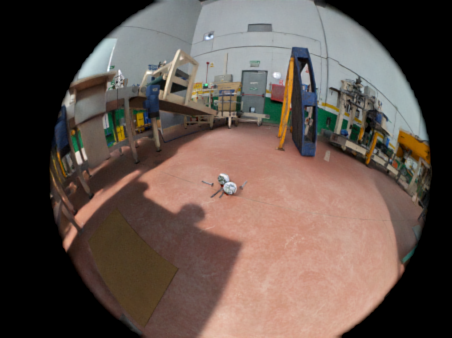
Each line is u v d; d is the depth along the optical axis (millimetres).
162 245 263
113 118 584
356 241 247
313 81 638
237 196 514
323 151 1376
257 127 2399
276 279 210
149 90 520
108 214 259
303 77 2495
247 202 485
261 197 517
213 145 1108
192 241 305
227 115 1888
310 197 523
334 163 1012
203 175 640
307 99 759
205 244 304
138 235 255
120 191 412
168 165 713
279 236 343
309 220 396
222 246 306
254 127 2354
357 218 355
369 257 143
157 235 288
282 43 1886
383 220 261
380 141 2035
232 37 2114
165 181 557
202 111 1570
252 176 666
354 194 535
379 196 481
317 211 437
